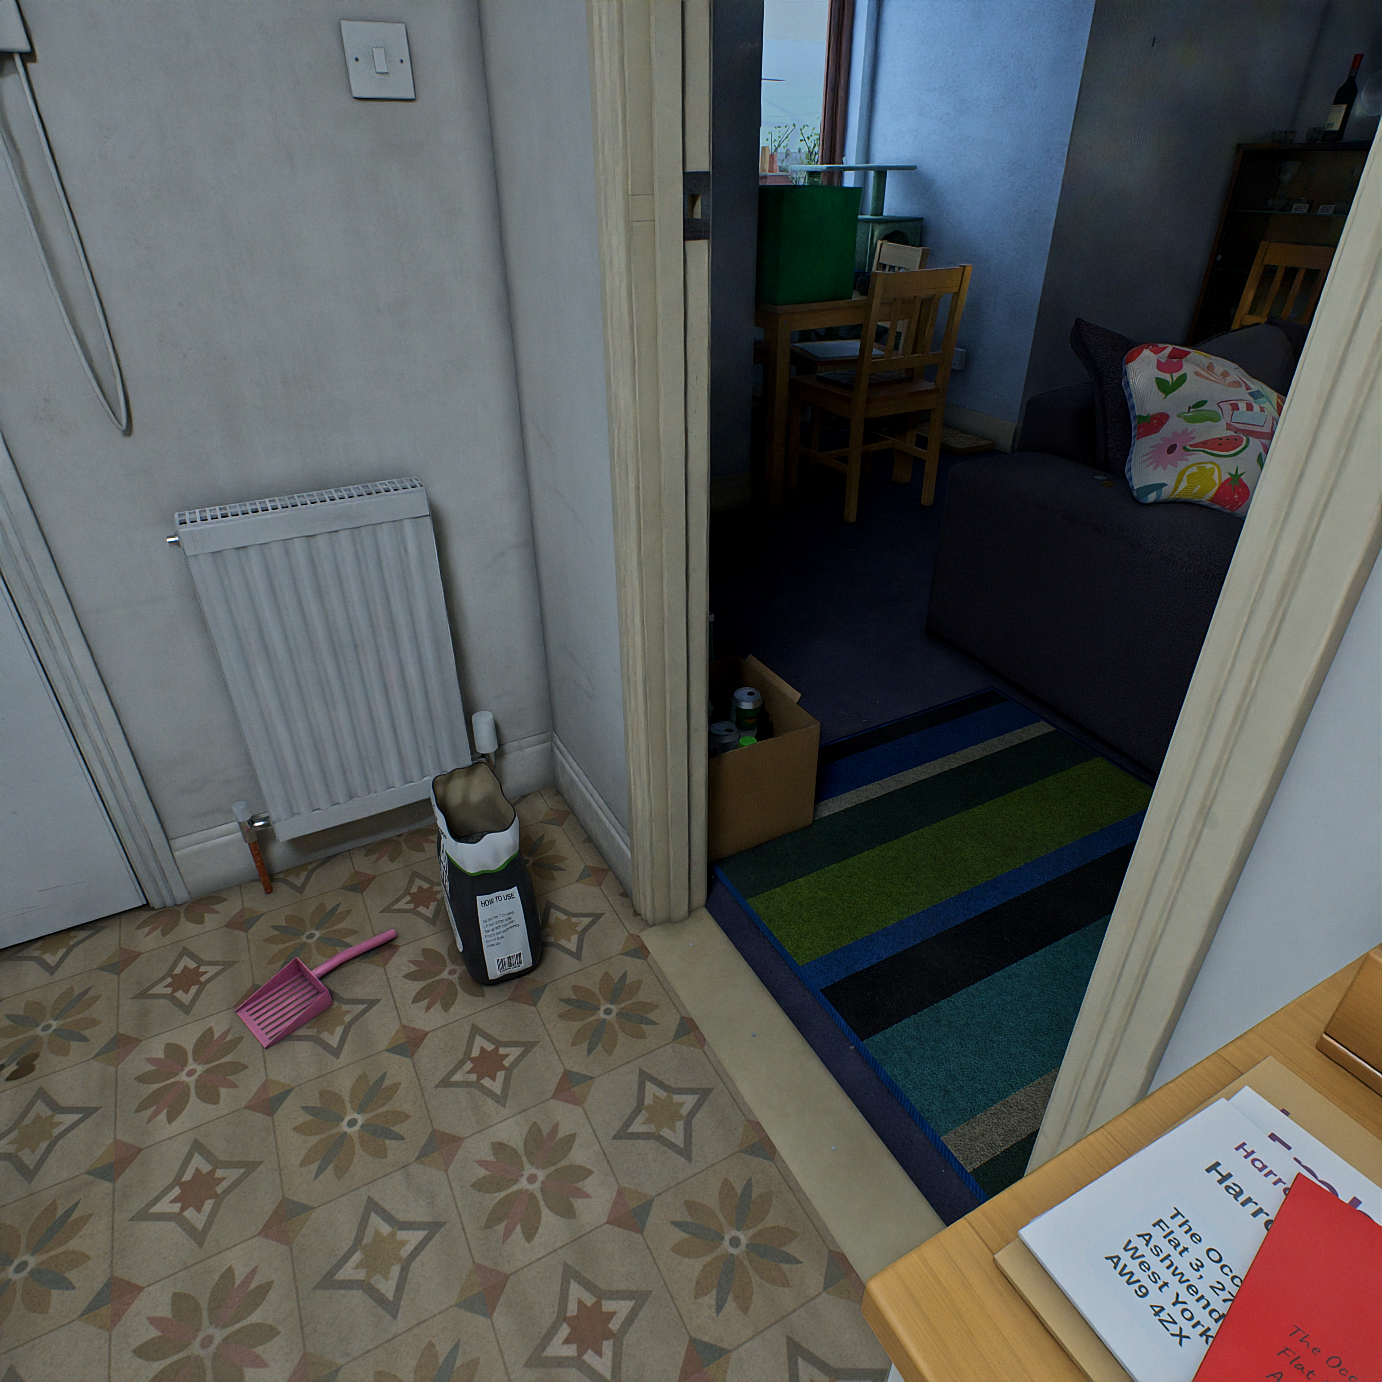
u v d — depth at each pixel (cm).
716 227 289.9
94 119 110.4
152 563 136.3
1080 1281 29.2
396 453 146.2
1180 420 186.1
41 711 138.4
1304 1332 27.6
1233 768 49.6
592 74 95.7
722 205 287.5
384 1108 127.7
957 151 388.8
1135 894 58.8
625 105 94.2
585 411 126.0
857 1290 106.9
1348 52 369.8
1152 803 56.9
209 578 132.0
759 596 274.9
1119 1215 31.0
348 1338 102.8
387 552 143.1
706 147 99.7
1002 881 166.0
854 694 224.7
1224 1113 34.3
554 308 126.7
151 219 117.4
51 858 149.5
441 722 162.3
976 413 416.1
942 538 234.0
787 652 243.9
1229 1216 30.9
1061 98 339.6
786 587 280.5
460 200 133.8
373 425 142.5
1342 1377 26.6
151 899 160.7
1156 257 391.5
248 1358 101.2
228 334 127.4
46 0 103.7
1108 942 62.1
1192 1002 58.0
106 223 115.4
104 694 140.1
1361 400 40.0
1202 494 184.3
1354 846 46.3
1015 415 396.9
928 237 415.8
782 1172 119.3
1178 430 184.9
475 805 154.3
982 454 402.9
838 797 188.0
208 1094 129.8
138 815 152.0
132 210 116.1
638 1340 102.5
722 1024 139.1
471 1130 124.7
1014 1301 30.0
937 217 408.0
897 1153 121.5
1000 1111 126.2
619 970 149.1
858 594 275.7
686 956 150.9
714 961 150.0
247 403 132.6
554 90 108.7
